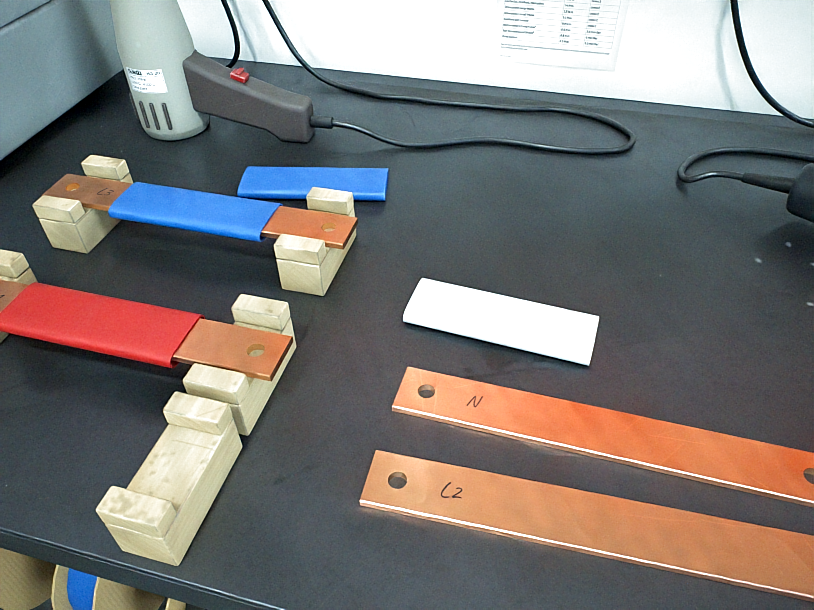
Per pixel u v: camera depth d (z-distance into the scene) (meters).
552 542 0.401
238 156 0.744
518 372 0.505
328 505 0.428
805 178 0.599
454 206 0.665
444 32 0.827
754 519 0.414
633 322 0.542
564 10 0.771
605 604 0.379
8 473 0.450
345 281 0.586
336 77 0.886
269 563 0.400
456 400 0.479
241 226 0.578
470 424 0.465
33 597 1.014
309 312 0.558
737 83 0.773
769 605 0.376
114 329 0.488
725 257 0.599
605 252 0.608
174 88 0.728
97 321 0.494
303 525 0.418
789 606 0.376
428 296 0.550
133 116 0.818
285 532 0.415
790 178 0.623
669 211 0.651
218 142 0.767
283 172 0.692
